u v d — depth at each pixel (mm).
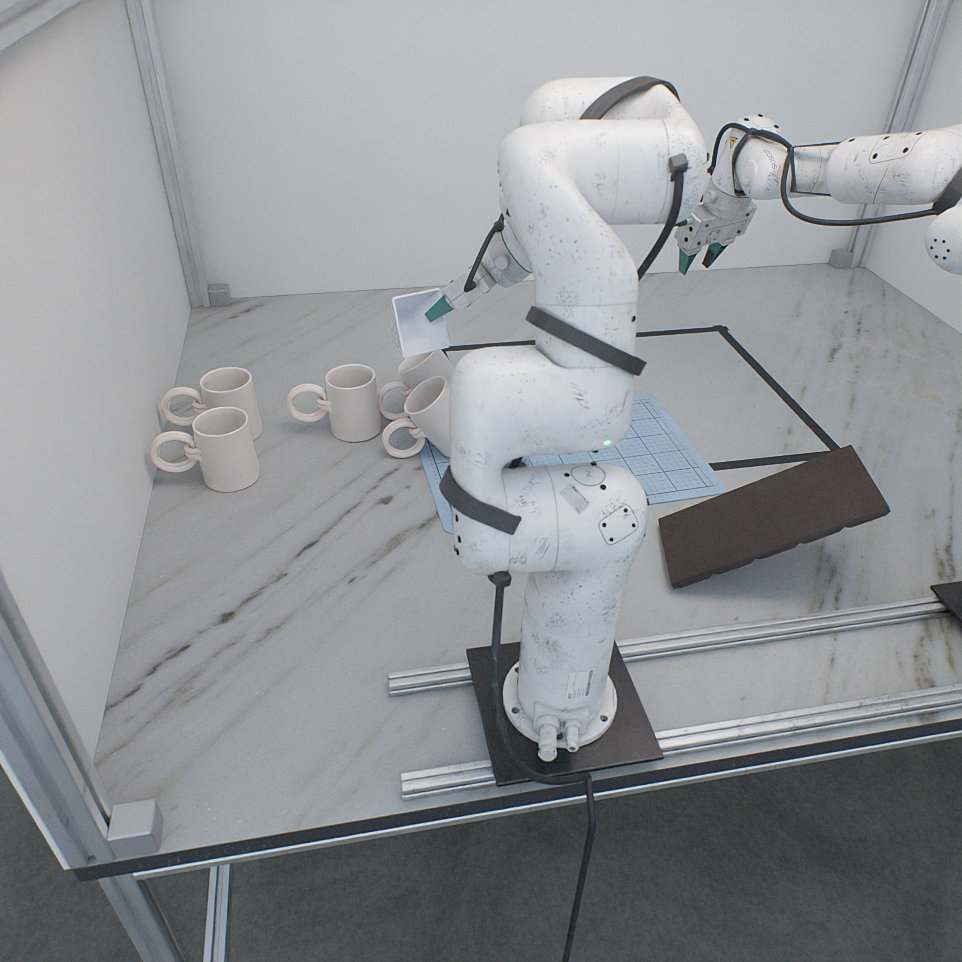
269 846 793
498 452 653
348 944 1410
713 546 1056
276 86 1512
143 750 852
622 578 722
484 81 1577
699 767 862
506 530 664
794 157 1164
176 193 1563
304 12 1449
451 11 1493
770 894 1496
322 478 1238
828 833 1594
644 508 695
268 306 1715
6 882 1482
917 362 1581
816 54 1671
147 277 1317
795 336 1659
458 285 1101
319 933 1423
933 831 1603
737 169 1212
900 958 1412
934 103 1695
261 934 1420
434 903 1469
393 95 1561
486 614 1019
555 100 728
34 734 631
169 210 1565
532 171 618
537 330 664
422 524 1156
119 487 1035
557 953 1406
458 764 825
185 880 1492
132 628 987
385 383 1470
